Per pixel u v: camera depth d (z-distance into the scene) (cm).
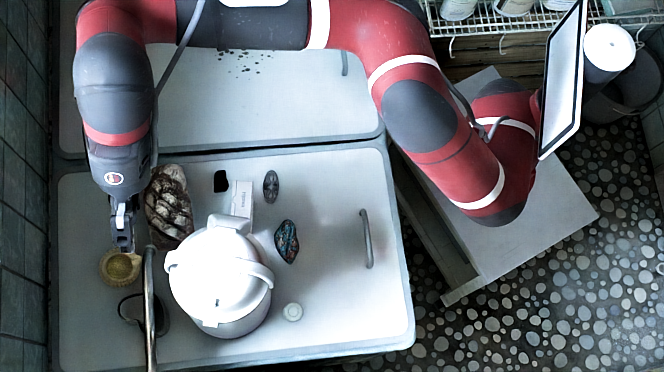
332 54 152.7
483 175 110.5
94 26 86.2
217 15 94.3
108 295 133.0
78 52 83.3
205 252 98.4
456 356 197.5
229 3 94.6
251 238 109.5
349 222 141.4
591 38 108.1
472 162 106.3
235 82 148.7
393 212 142.6
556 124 117.8
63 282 133.1
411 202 187.2
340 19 98.8
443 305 195.3
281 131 146.2
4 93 118.5
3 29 120.7
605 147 221.4
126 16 89.0
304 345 133.2
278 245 136.3
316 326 134.5
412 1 101.5
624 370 200.4
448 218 161.4
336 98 149.5
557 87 120.9
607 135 223.0
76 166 140.0
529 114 129.9
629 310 206.1
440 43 193.2
